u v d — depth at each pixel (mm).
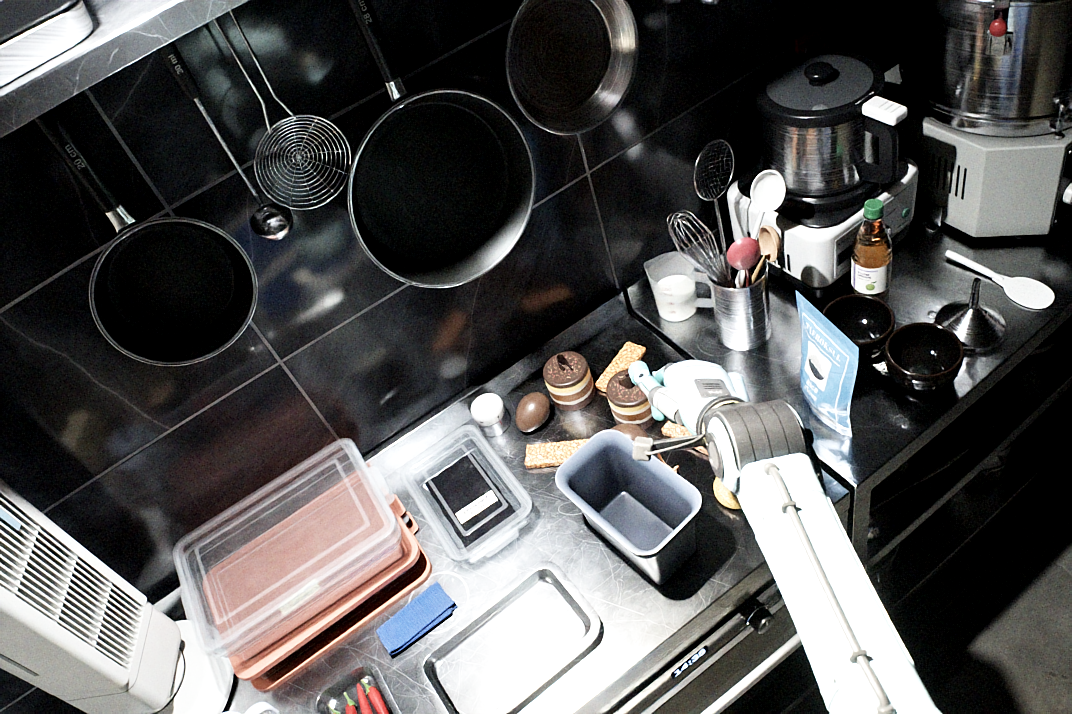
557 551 1277
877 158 1401
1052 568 1869
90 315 1051
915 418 1273
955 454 1543
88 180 875
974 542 1973
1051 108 1287
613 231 1492
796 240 1412
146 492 1239
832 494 1222
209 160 1033
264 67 1010
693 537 1173
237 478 1321
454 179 1158
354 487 1392
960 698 1735
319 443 1376
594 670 1132
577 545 1275
